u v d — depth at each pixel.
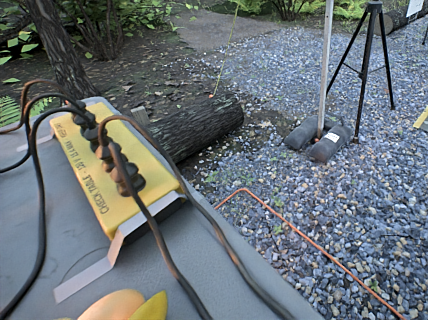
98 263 0.273
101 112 0.473
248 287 0.249
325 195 1.228
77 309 0.238
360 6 4.921
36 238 0.300
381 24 1.441
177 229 0.305
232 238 0.293
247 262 0.270
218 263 0.270
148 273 0.263
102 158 0.326
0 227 0.314
